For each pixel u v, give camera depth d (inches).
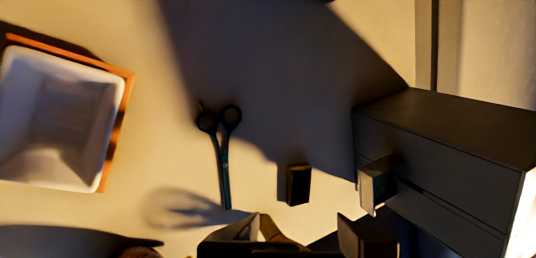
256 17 11.51
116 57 9.87
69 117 8.98
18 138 8.37
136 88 10.47
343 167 16.13
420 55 21.69
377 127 13.32
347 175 16.47
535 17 21.00
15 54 7.20
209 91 11.67
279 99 13.12
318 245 48.65
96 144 9.10
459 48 18.54
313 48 13.02
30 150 8.83
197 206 13.07
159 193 12.11
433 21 19.83
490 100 21.64
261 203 14.53
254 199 14.27
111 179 11.08
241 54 11.74
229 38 11.34
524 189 7.67
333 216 17.08
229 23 11.15
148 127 11.09
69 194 10.57
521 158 8.01
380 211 48.96
